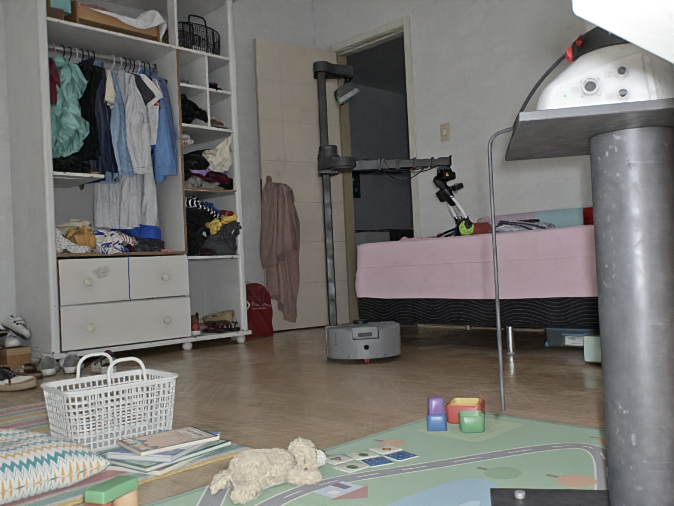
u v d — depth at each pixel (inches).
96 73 141.38
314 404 83.60
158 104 148.98
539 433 63.92
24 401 95.75
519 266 116.06
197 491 51.69
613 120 33.65
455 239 125.78
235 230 161.02
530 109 156.78
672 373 35.48
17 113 139.74
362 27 194.73
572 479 50.26
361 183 322.33
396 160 122.12
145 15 151.43
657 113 32.48
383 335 116.36
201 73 158.56
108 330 137.40
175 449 59.31
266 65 187.95
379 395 87.38
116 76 150.96
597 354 102.37
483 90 165.84
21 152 138.59
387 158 336.65
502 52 161.78
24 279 138.96
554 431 64.39
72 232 132.97
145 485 54.35
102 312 136.69
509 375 97.75
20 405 92.76
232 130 161.82
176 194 153.06
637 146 35.78
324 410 79.77
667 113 32.60
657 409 35.45
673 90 36.06
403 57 285.29
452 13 171.99
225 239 158.80
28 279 137.33
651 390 35.54
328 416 76.43
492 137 39.10
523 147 40.45
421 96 179.76
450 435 64.76
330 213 123.20
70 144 138.64
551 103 36.96
